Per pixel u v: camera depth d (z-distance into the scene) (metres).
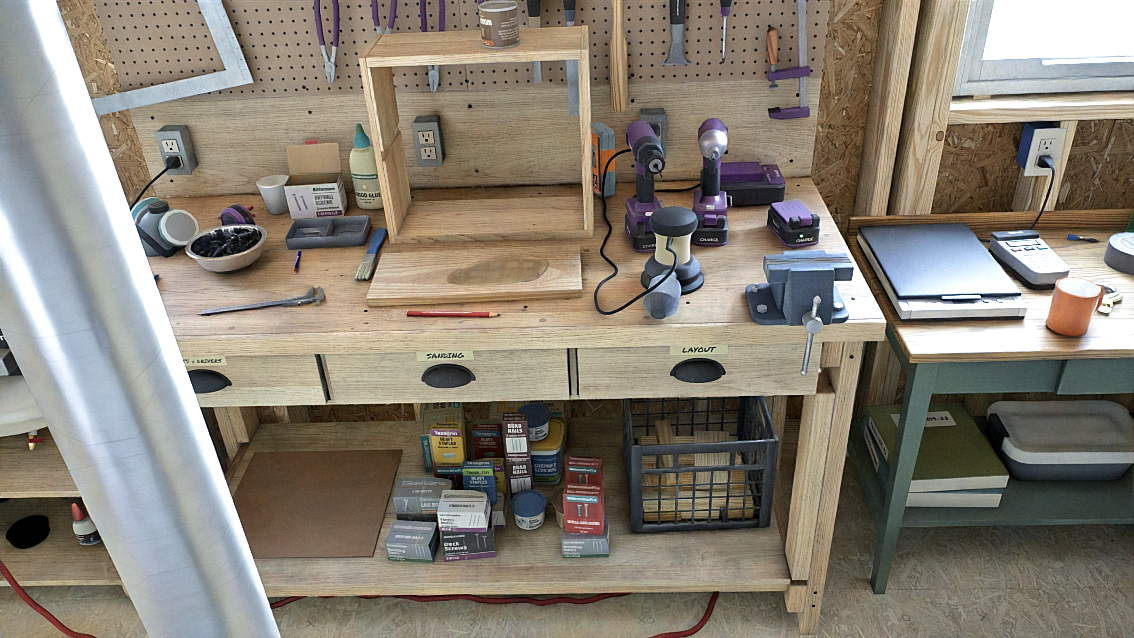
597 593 2.225
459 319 1.641
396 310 1.679
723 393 1.694
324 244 1.907
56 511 2.392
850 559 2.282
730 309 1.629
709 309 1.632
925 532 2.349
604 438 2.438
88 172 0.171
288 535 2.172
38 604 2.102
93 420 0.191
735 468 2.012
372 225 2.000
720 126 1.785
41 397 0.190
